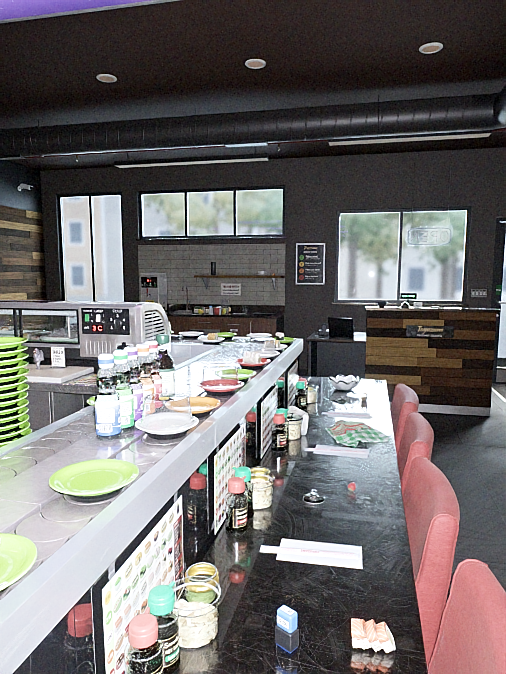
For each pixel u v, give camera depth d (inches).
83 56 141.49
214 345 104.19
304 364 276.42
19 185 280.75
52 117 196.52
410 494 63.49
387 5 114.41
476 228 248.29
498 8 115.60
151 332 100.39
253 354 79.00
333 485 65.65
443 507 50.39
